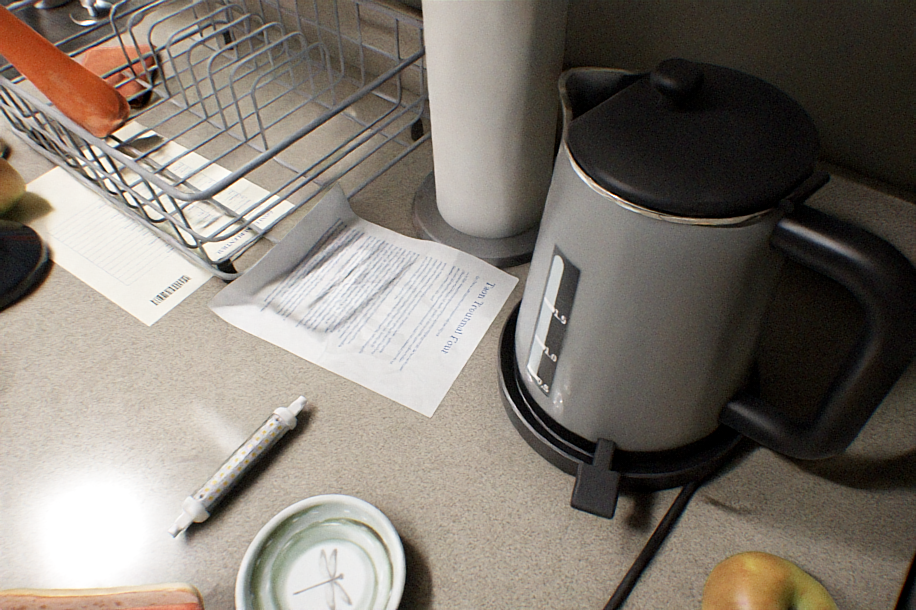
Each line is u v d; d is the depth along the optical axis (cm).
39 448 47.4
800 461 45.0
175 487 45.2
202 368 51.3
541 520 43.0
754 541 41.8
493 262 56.3
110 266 58.3
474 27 43.1
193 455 46.7
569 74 37.1
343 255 58.3
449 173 53.8
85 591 38.4
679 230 30.3
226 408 49.0
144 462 46.5
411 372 50.4
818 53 46.4
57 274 58.0
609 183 30.6
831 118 48.5
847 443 35.6
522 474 45.0
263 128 66.5
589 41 57.1
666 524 42.0
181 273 57.6
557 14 44.3
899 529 42.1
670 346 35.3
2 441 47.9
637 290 33.2
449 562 41.5
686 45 51.9
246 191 64.1
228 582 41.2
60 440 47.8
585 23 56.3
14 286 55.5
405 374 50.3
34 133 67.4
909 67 43.6
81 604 38.2
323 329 53.2
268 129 70.3
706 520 42.7
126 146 65.7
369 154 63.5
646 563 41.1
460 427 47.4
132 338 53.3
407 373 50.3
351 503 41.7
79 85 61.8
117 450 47.1
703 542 41.8
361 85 70.2
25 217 62.6
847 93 46.8
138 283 57.0
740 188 29.6
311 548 41.4
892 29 42.9
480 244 57.0
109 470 46.2
